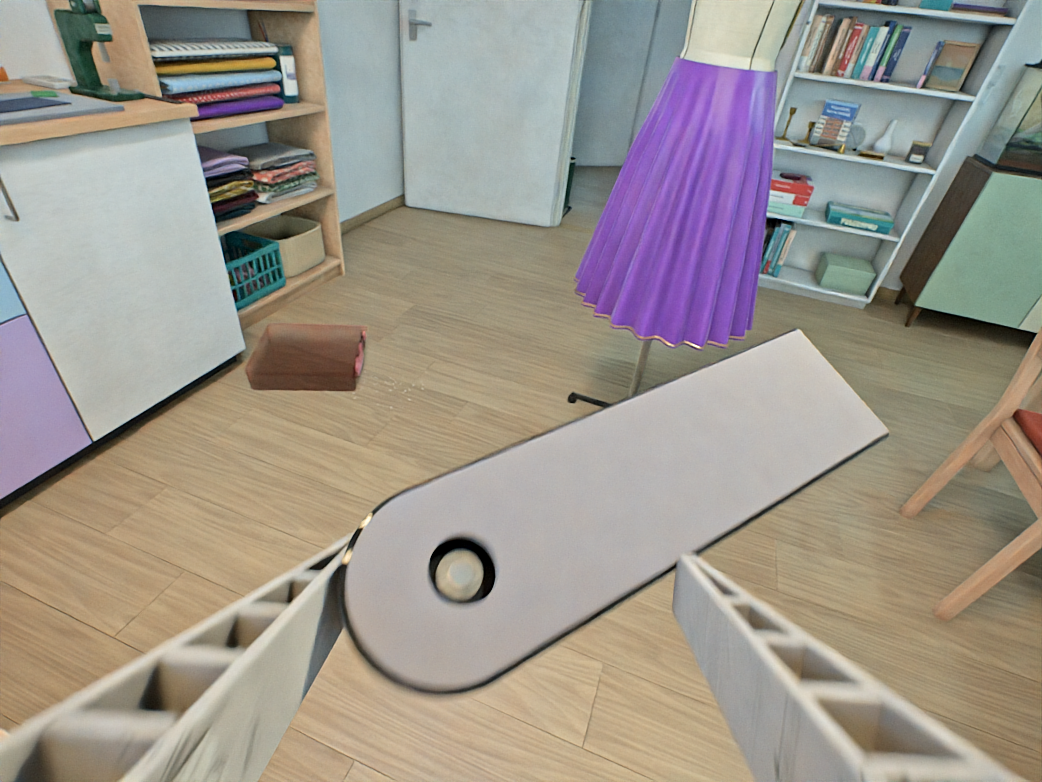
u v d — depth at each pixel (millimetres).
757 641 83
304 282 2462
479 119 3272
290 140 2410
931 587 1505
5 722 1029
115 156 1370
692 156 1222
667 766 1079
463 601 108
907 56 2570
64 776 57
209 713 61
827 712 70
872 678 1272
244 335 2193
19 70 1556
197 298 1725
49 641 1156
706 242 1287
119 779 57
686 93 1218
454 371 2133
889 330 2839
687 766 1083
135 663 68
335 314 2403
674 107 1251
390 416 1871
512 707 1141
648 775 1063
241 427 1753
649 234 1320
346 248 3005
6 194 1151
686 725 1146
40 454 1407
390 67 3154
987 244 2533
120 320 1506
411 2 2978
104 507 1448
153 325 1607
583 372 2219
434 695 94
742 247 1297
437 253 3076
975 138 2660
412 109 3295
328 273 2637
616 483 125
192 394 1862
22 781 55
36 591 1242
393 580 100
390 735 1075
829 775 61
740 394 153
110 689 63
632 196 1367
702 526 126
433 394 1998
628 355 2366
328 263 2613
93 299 1421
